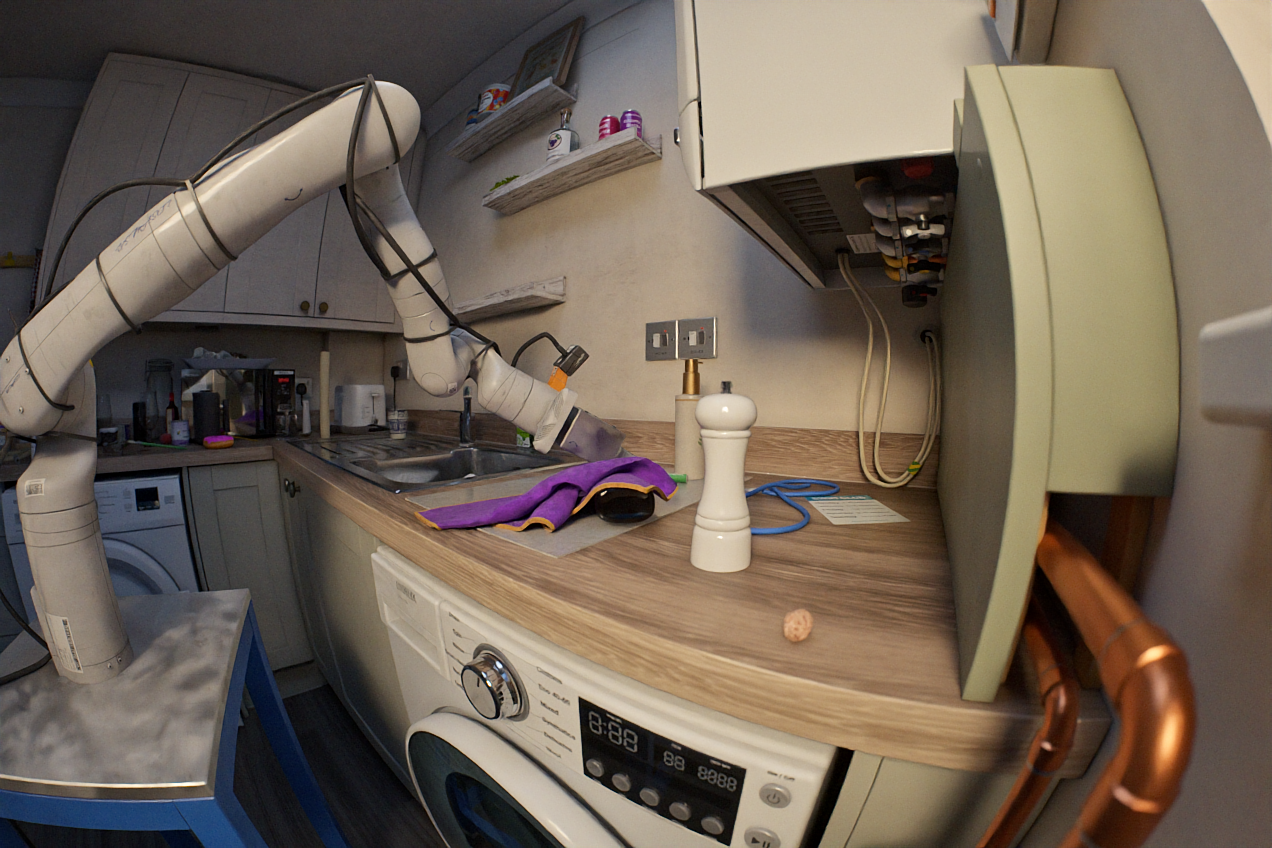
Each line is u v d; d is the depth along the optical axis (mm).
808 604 287
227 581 919
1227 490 61
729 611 284
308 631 1093
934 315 640
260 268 1157
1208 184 54
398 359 1751
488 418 1320
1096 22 81
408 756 480
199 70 741
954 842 149
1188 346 88
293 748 421
